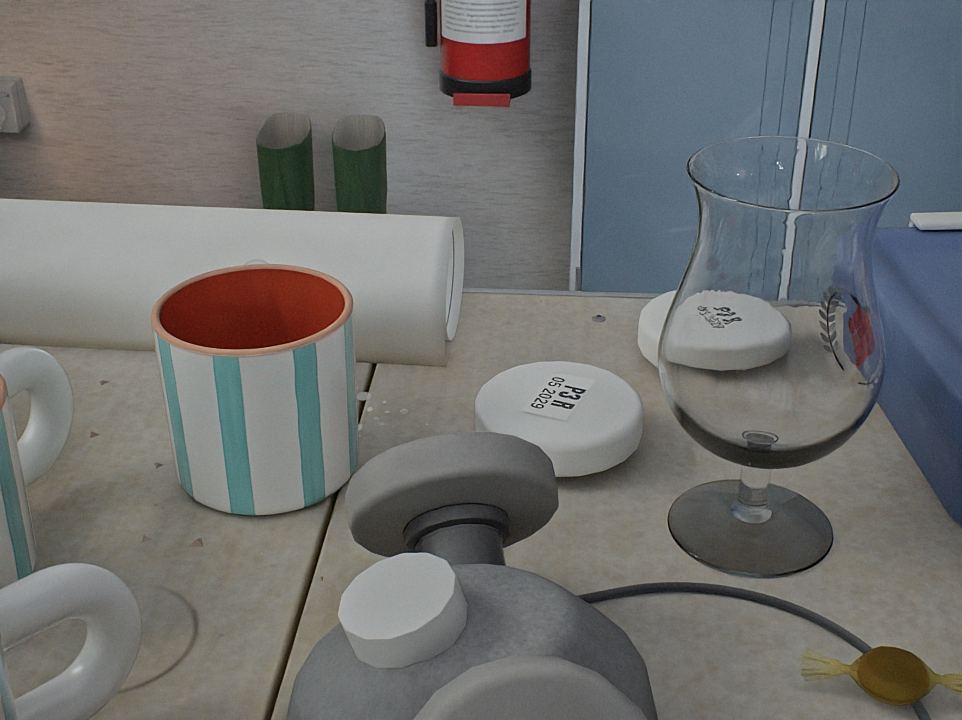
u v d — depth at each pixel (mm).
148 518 581
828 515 580
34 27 2269
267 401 549
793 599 530
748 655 501
